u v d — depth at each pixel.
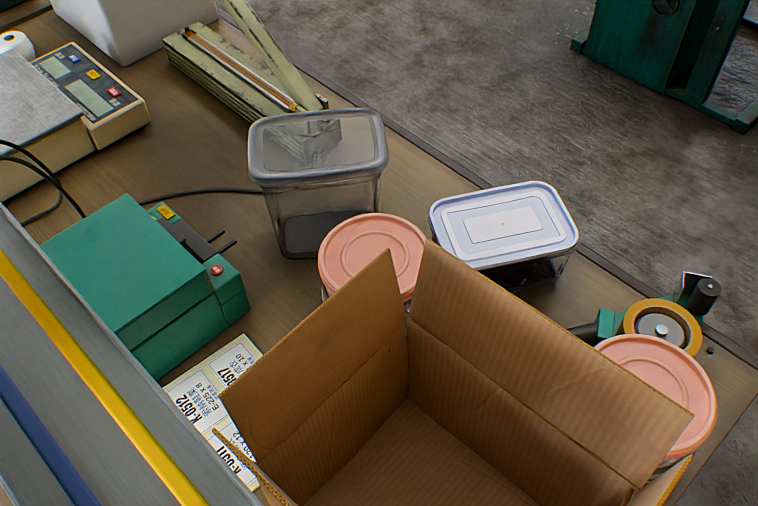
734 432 1.740
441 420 0.906
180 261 0.920
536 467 0.790
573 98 2.569
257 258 1.113
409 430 0.916
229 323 1.020
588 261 1.089
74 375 0.488
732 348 0.984
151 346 0.920
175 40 1.392
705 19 2.426
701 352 0.981
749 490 1.648
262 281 1.084
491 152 2.402
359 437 0.876
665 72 2.493
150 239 0.946
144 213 0.977
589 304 1.038
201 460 0.446
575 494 0.763
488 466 0.882
